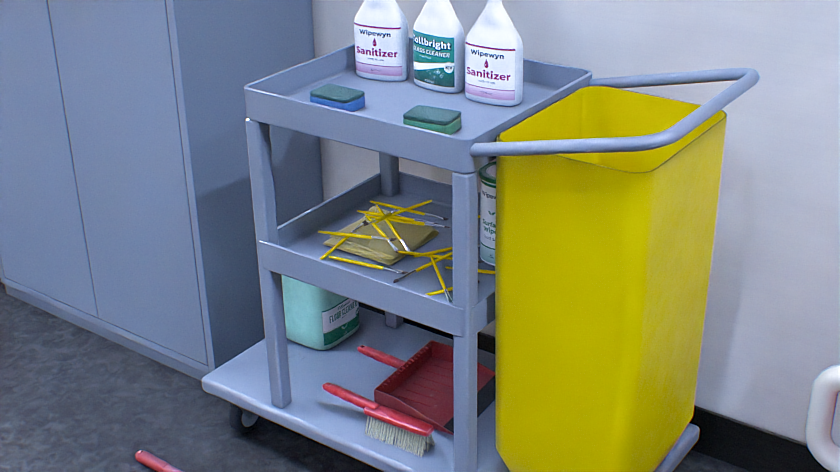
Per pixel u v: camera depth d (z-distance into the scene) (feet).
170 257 9.046
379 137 6.608
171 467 8.277
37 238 10.156
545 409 6.830
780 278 7.552
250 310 9.441
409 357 8.772
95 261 9.723
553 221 6.266
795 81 6.992
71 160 9.381
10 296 10.877
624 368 6.386
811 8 6.766
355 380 8.492
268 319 7.865
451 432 7.843
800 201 7.265
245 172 8.976
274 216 7.560
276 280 7.743
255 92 7.093
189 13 8.073
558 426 6.819
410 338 9.030
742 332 7.880
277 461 8.464
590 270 6.238
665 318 6.586
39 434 8.818
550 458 6.959
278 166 9.289
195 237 8.754
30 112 9.485
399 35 7.589
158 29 8.117
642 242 6.043
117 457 8.536
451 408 8.113
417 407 8.136
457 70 7.424
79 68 8.851
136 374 9.584
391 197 8.644
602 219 6.066
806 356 7.648
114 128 8.863
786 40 6.931
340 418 8.050
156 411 9.082
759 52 7.063
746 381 8.007
